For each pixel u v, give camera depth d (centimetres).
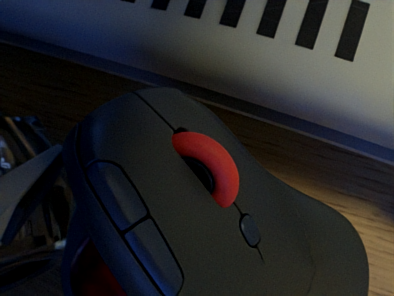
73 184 9.4
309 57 14.7
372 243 20.5
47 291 24.2
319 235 14.7
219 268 10.3
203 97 19.1
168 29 15.9
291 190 15.0
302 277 13.0
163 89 11.5
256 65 15.2
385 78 14.2
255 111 18.5
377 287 20.3
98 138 9.2
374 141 16.5
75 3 16.8
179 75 17.1
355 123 15.1
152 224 9.2
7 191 7.9
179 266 9.5
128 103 10.1
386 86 14.2
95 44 17.3
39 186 9.3
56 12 17.1
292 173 21.4
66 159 9.6
